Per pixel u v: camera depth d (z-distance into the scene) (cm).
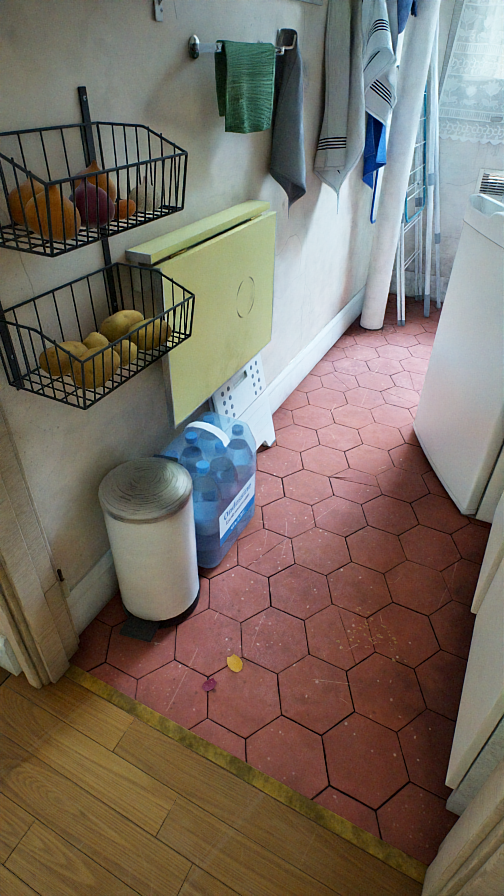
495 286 130.7
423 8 188.2
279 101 135.3
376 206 254.6
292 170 142.2
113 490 105.8
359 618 127.2
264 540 147.5
